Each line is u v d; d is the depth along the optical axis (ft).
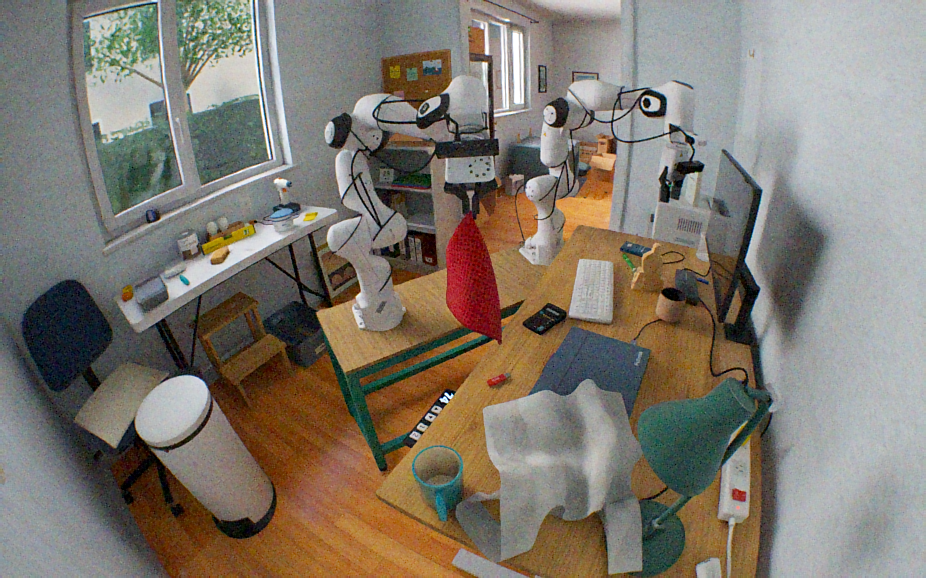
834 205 1.640
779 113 2.772
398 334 4.075
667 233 5.236
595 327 3.228
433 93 7.655
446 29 6.770
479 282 2.452
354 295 8.505
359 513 4.009
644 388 2.543
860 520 0.669
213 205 5.429
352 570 3.325
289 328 7.377
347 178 3.643
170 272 4.323
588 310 3.336
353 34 6.946
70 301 3.178
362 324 4.215
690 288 3.520
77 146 2.995
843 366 1.290
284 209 5.676
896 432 0.669
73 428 3.363
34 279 2.745
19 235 2.417
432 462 1.965
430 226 8.486
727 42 4.346
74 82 2.695
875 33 0.752
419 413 5.480
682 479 0.944
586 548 1.577
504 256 5.589
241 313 5.466
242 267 4.736
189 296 4.048
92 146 3.342
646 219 6.754
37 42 1.715
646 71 5.406
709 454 0.938
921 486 0.384
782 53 2.434
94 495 2.536
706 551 1.390
